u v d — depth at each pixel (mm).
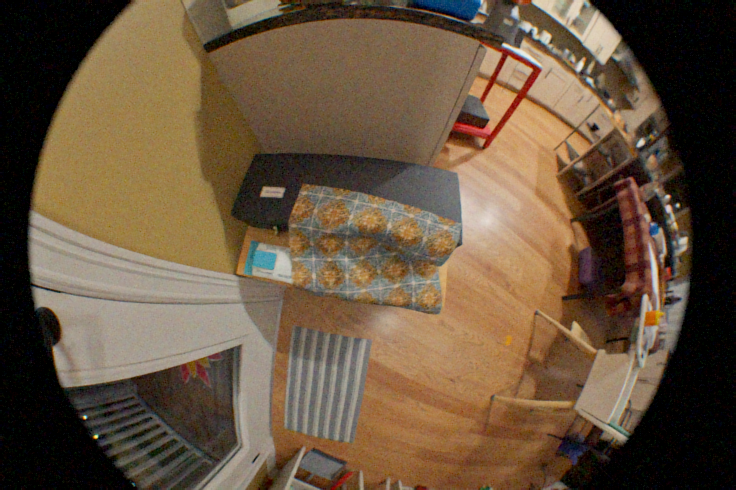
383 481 555
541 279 897
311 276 468
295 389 772
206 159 337
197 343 343
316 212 428
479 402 714
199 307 367
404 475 568
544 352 756
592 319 757
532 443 501
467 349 817
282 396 758
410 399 753
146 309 203
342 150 563
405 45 220
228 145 399
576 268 898
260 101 371
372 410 741
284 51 240
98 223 98
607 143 607
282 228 495
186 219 314
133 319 165
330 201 437
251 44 207
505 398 628
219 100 305
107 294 111
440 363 804
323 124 458
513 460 474
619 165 452
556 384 657
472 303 884
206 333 384
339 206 432
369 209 425
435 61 239
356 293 477
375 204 431
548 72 928
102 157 81
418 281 468
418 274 476
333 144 538
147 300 207
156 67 102
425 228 414
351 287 477
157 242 238
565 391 612
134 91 88
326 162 470
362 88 336
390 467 601
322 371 805
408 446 654
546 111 1495
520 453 489
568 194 1086
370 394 769
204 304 388
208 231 394
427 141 466
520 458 464
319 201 437
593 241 953
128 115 101
